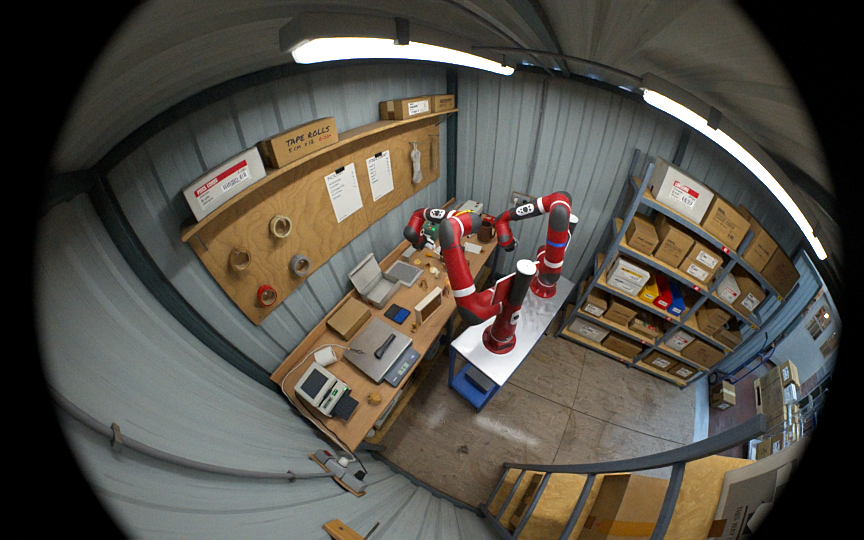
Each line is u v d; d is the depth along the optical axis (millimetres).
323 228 1180
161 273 460
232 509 144
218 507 122
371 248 1671
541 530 558
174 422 191
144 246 364
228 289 770
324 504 375
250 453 348
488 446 1583
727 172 673
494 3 269
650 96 334
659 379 1724
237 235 744
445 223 965
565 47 478
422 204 2024
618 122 1112
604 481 439
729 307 837
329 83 806
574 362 2052
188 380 359
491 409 1813
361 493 589
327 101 845
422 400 1892
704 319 1113
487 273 2655
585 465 534
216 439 286
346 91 898
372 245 1661
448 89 1588
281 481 348
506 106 1514
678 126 807
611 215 1560
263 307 979
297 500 327
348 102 947
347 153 1103
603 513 324
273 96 616
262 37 223
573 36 340
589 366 1999
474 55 561
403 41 325
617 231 1408
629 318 1642
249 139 626
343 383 1060
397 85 1149
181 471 112
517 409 1792
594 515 349
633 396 1677
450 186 2302
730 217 627
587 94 1117
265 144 623
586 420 1622
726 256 976
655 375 1771
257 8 118
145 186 309
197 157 469
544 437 1582
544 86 1235
